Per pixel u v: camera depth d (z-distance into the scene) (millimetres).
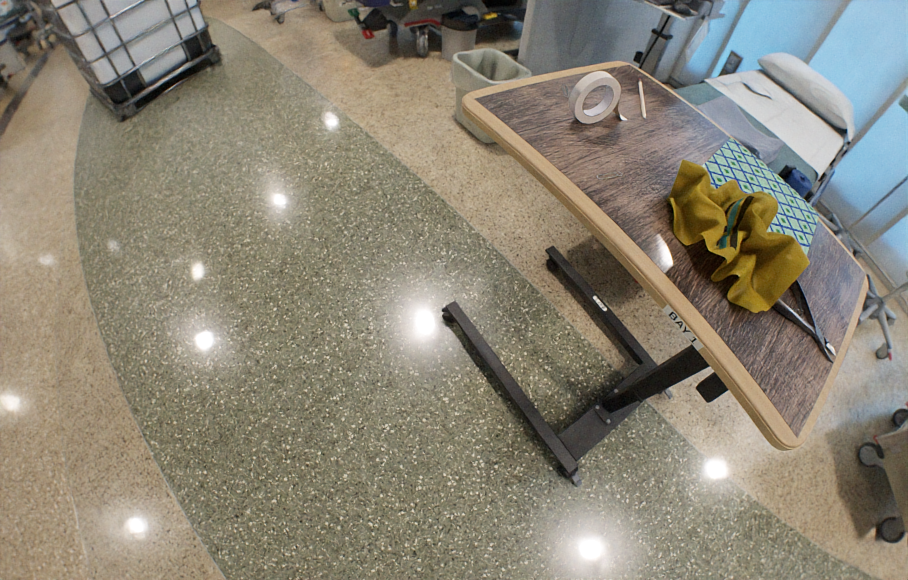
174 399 1098
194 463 1000
